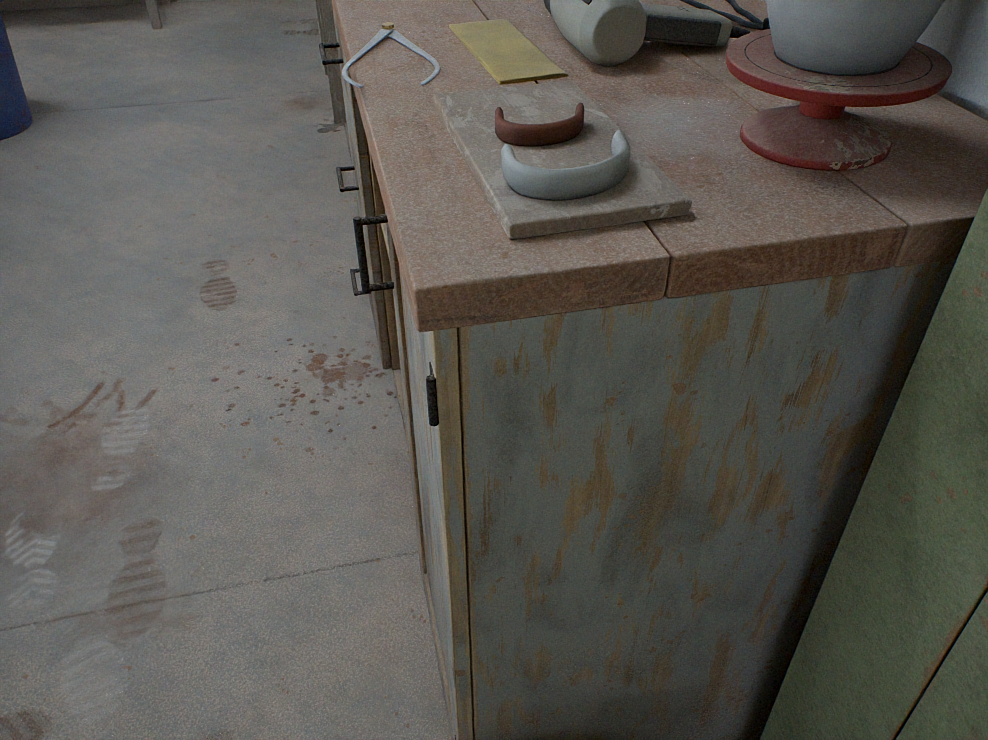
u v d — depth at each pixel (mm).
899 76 649
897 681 709
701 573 881
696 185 670
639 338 651
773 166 696
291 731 1228
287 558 1482
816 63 652
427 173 695
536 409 675
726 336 670
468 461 696
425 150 733
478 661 894
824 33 628
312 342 2005
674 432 730
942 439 618
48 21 4218
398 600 1407
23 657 1334
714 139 743
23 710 1263
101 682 1297
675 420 720
